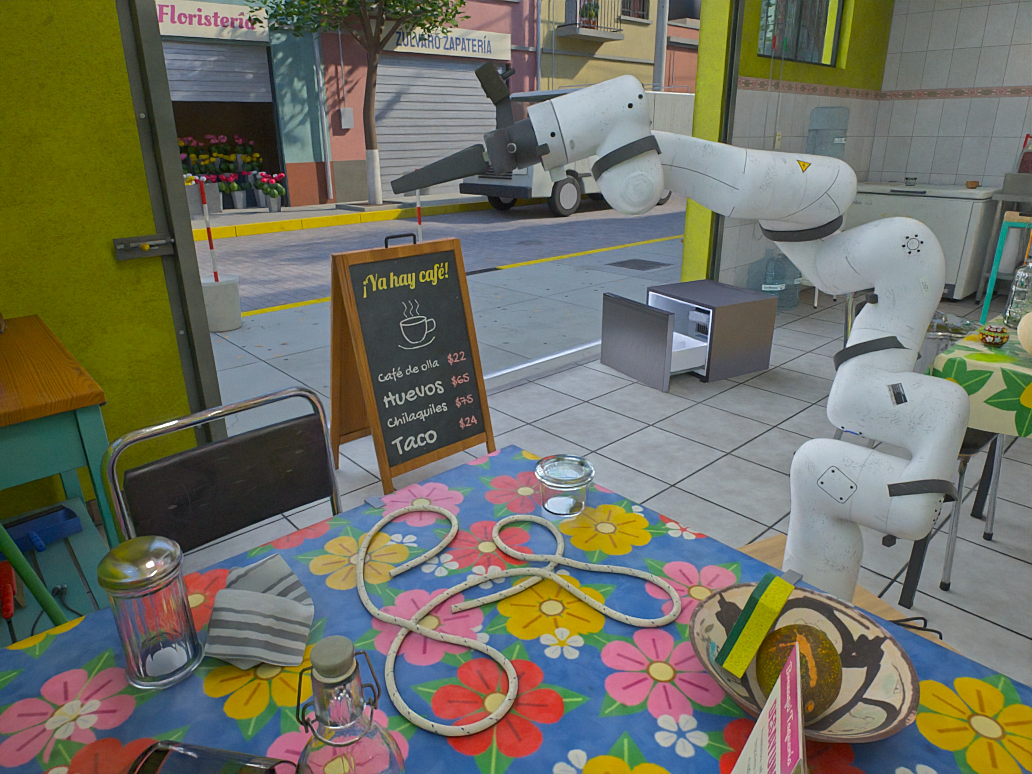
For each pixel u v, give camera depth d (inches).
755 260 197.09
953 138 213.62
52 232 80.30
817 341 167.36
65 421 51.56
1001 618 70.94
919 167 223.11
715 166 32.71
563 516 37.41
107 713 24.68
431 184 30.09
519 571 31.98
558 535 35.07
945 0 205.71
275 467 46.74
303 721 15.65
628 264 268.49
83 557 69.65
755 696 24.26
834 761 22.38
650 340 135.85
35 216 78.72
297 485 48.01
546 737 23.57
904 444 31.62
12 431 49.30
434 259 96.60
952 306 199.57
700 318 139.85
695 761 22.54
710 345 138.05
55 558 69.49
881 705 22.69
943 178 218.60
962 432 30.38
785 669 19.14
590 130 29.20
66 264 82.17
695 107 170.76
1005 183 190.67
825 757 22.54
